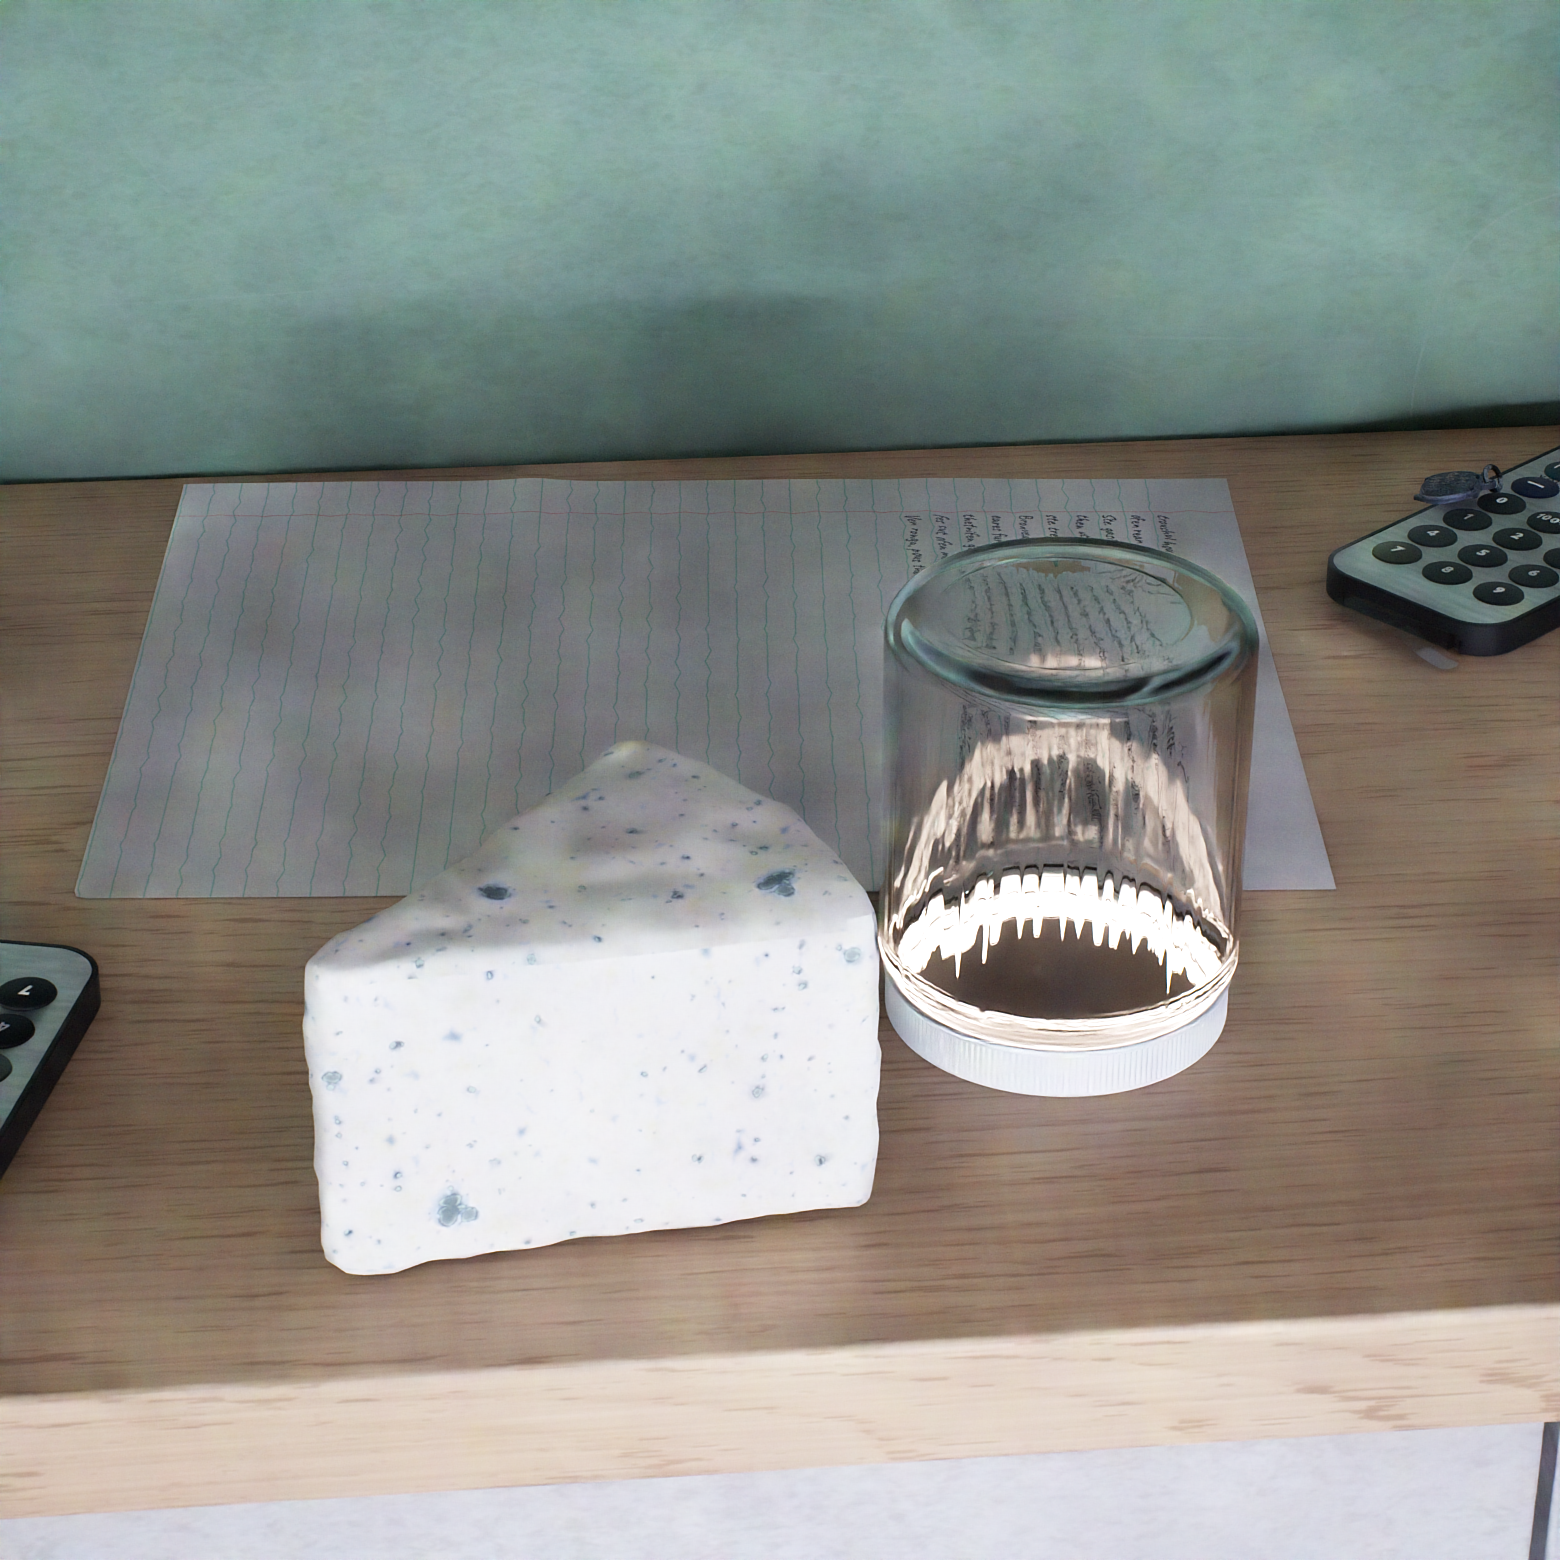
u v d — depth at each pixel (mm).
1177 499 1060
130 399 1061
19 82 1017
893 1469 775
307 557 1026
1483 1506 795
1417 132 1064
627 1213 759
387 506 1053
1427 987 847
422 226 1047
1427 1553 799
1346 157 1065
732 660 976
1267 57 1049
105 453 1068
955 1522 783
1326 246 1077
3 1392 722
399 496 1058
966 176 1056
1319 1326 744
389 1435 733
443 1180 746
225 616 996
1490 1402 757
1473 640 979
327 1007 722
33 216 1034
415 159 1038
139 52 1016
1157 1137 797
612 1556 777
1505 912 874
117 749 934
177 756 932
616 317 1065
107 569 1020
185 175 1033
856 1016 747
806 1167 762
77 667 972
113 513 1049
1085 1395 746
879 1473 775
